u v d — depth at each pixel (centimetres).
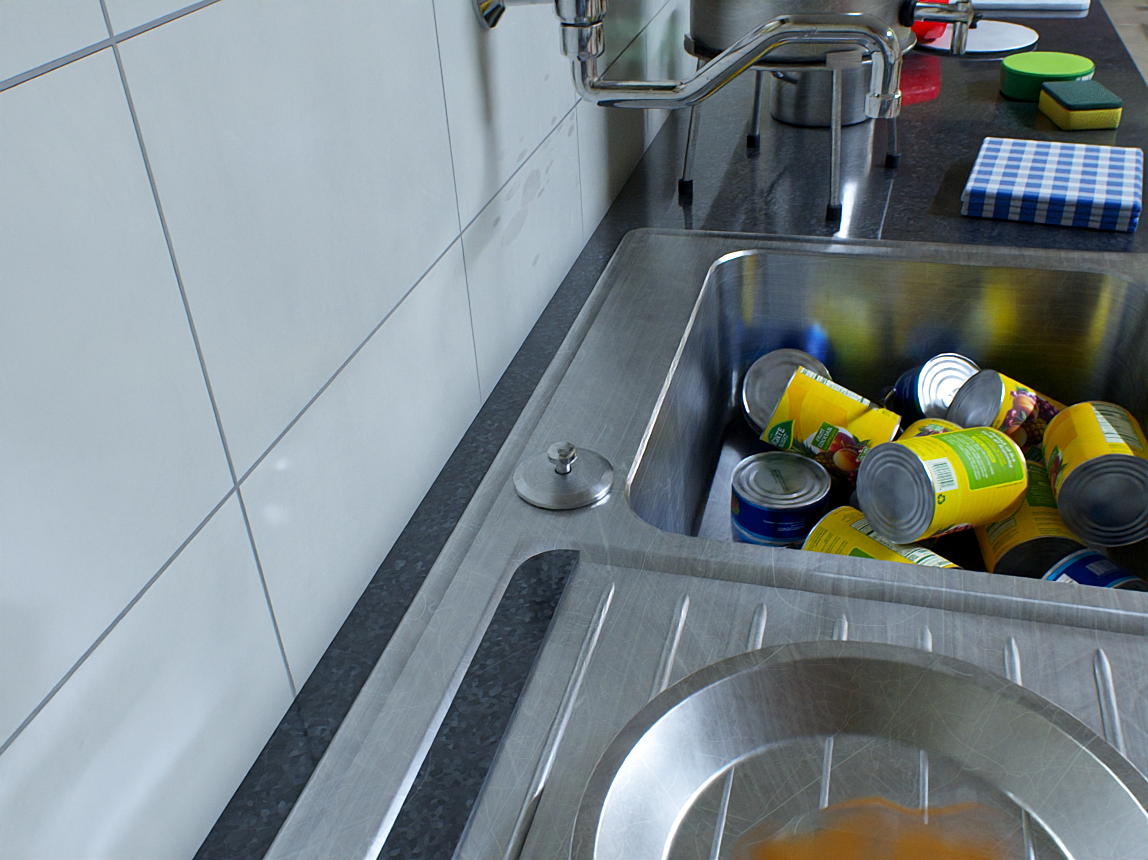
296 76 52.0
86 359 39.9
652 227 109.7
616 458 75.1
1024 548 81.6
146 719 45.6
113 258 40.8
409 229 66.3
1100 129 127.1
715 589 64.2
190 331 45.9
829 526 83.6
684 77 148.4
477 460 76.2
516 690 57.8
